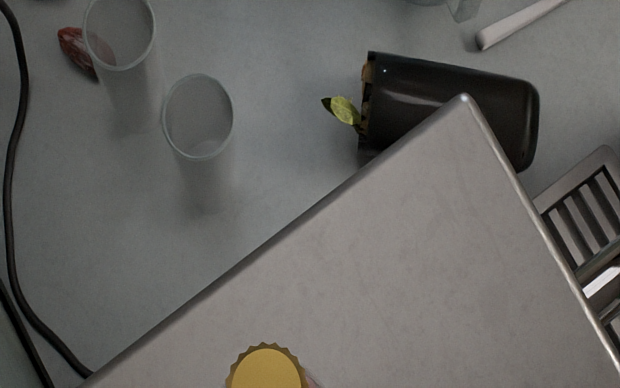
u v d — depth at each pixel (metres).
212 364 0.822
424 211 0.840
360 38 1.280
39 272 1.240
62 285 1.238
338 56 1.277
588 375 0.822
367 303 0.829
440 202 0.841
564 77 1.274
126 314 1.233
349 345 0.825
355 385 0.820
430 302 0.830
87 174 1.256
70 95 1.270
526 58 1.277
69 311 1.234
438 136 0.848
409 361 0.823
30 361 1.227
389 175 0.844
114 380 0.821
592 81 1.274
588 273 0.911
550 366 0.823
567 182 1.225
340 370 0.822
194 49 1.278
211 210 1.234
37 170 1.257
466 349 0.825
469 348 0.825
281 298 0.830
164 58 1.276
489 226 0.838
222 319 0.827
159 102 1.222
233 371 0.584
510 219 0.839
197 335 0.826
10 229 1.240
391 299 0.830
